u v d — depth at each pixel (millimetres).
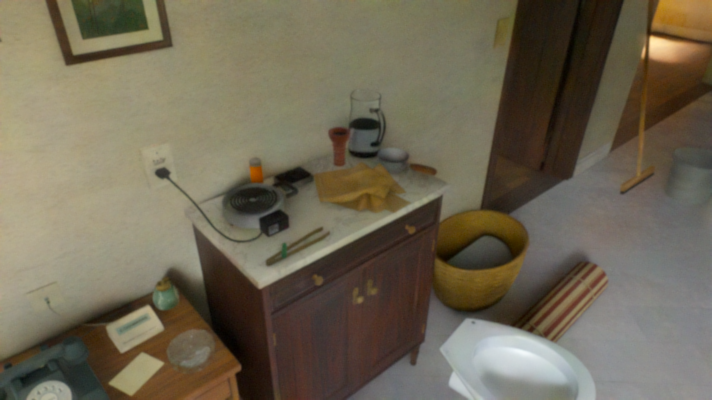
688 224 2880
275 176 1567
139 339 1322
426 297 1831
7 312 1264
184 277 1578
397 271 1619
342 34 1581
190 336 1352
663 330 2212
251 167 1484
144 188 1362
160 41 1214
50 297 1314
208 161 1456
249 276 1226
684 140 3782
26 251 1231
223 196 1403
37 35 1059
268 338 1330
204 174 1466
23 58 1061
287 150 1634
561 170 3268
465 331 1696
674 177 3045
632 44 3063
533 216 2932
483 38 2068
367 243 1443
